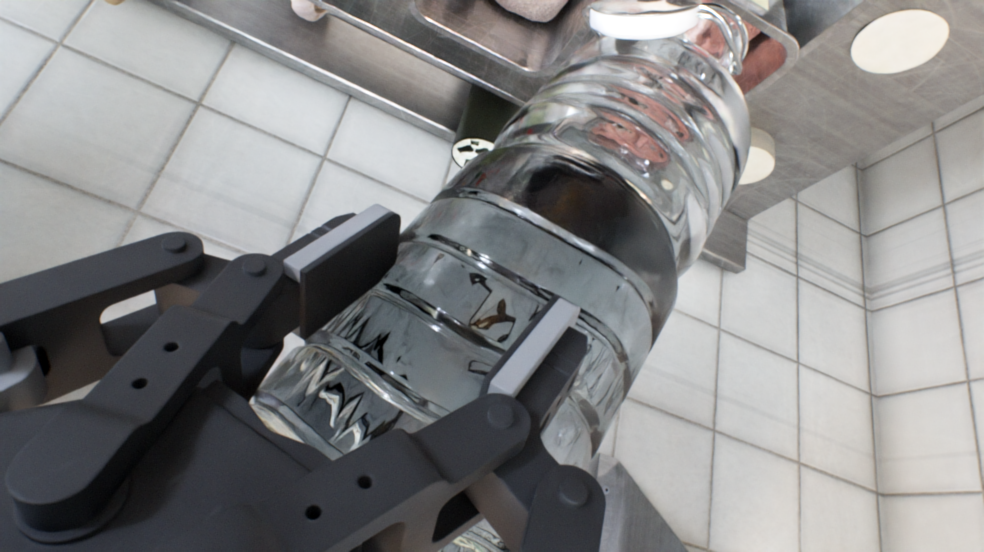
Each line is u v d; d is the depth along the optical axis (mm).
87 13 706
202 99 725
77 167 645
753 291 973
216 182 697
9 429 100
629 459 782
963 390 885
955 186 1015
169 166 683
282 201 720
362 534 93
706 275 945
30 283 124
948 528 837
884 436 966
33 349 131
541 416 127
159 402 102
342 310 165
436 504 106
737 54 254
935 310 967
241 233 688
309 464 106
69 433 93
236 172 710
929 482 881
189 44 743
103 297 127
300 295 147
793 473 878
